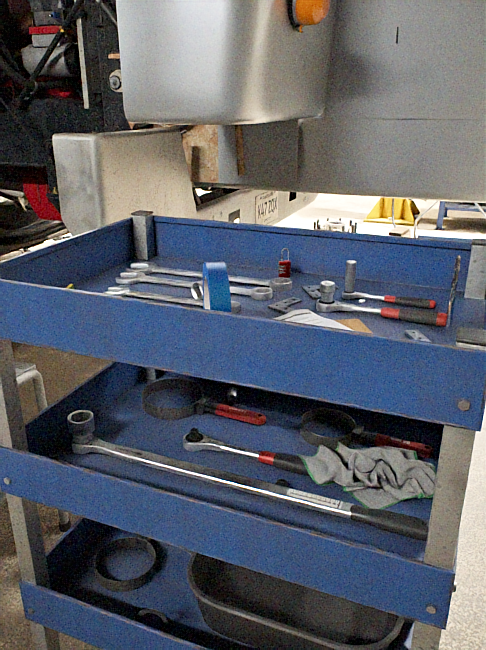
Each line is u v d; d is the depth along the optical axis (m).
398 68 1.610
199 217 1.983
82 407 1.093
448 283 0.996
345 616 1.023
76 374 2.446
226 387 1.245
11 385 0.862
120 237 1.131
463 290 0.991
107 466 0.982
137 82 1.339
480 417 0.580
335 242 1.047
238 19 1.220
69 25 2.091
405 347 0.585
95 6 1.995
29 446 0.968
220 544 0.779
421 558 0.789
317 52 1.546
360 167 1.786
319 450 0.993
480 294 0.950
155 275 1.075
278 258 1.100
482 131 1.625
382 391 0.611
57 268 0.971
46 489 0.879
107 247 1.096
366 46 1.611
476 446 1.949
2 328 0.796
